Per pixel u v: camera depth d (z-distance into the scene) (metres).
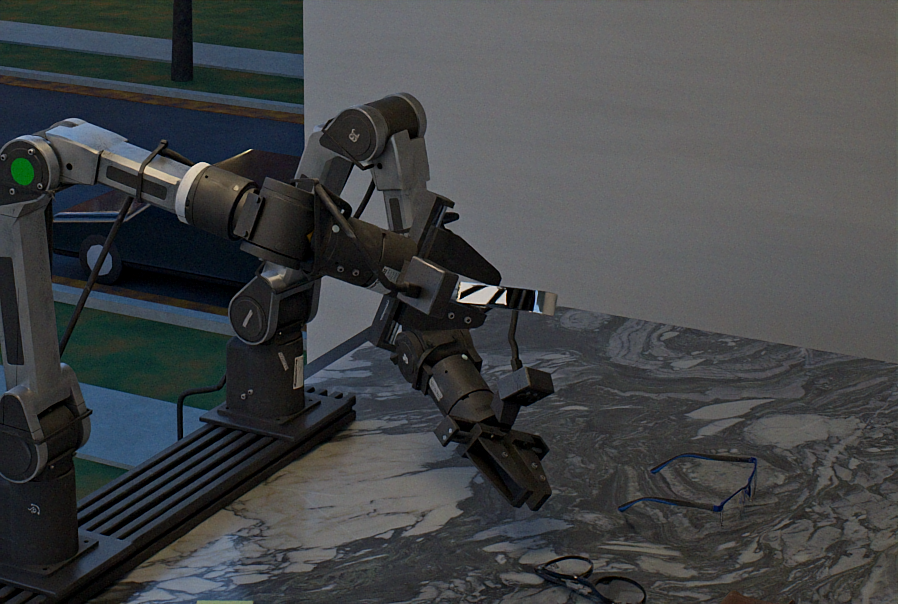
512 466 2.172
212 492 2.276
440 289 1.877
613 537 2.216
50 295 2.076
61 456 2.074
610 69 3.432
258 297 2.414
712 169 3.368
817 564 2.148
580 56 3.456
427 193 1.967
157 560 2.176
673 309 3.443
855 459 2.409
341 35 3.688
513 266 3.585
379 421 2.539
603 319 2.889
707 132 3.362
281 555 2.184
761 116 3.311
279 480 2.371
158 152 1.978
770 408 2.564
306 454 2.443
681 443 2.461
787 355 2.743
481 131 3.574
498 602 2.075
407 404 2.592
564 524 2.249
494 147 3.566
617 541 2.207
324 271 1.920
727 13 3.312
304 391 2.555
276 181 1.898
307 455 2.440
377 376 2.687
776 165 3.311
